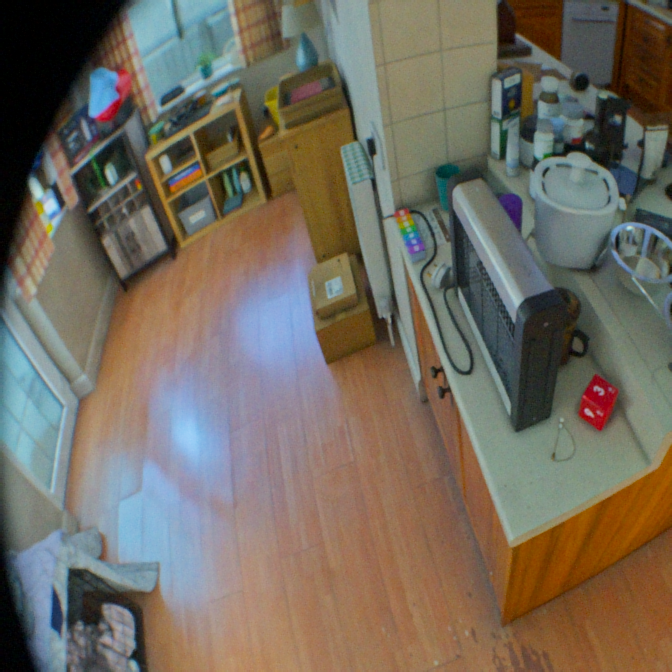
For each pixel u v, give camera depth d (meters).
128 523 1.657
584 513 0.930
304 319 2.197
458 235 0.908
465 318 1.032
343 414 1.908
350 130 1.803
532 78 1.110
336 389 1.974
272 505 1.710
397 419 1.886
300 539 1.641
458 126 1.114
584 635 1.439
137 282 2.558
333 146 1.823
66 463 1.781
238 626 1.464
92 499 1.713
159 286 2.488
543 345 0.721
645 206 1.086
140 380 2.084
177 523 1.666
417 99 1.013
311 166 1.844
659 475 0.998
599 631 1.441
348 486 1.746
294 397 1.963
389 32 0.852
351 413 1.909
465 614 1.498
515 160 1.113
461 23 0.896
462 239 0.940
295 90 1.839
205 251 2.604
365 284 2.291
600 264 0.968
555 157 0.941
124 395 2.040
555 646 1.428
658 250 0.902
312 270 1.986
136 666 1.256
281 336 2.151
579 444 0.866
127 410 1.985
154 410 1.973
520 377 0.759
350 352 2.055
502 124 1.114
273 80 2.580
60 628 0.831
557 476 0.836
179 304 2.363
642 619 1.446
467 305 1.001
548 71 1.580
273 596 1.528
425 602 1.522
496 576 1.270
